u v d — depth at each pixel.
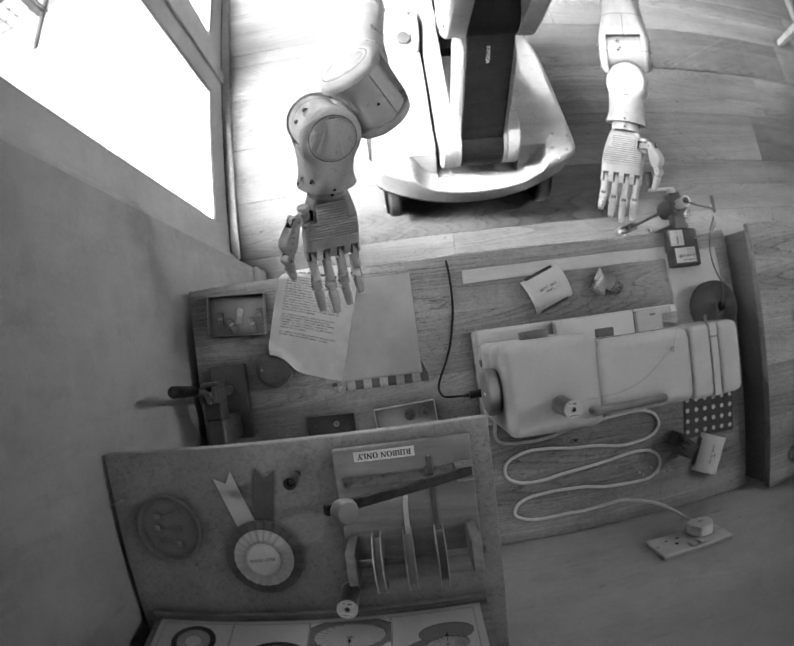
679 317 1.035
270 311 1.033
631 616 0.651
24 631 0.382
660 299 1.036
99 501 0.622
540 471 1.024
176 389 0.745
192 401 1.029
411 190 1.491
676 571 0.749
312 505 0.645
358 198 1.787
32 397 0.517
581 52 1.810
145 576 0.640
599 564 0.853
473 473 0.634
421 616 0.617
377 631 0.598
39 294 0.556
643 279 1.038
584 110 1.801
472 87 1.173
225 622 0.624
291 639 0.591
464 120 1.267
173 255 1.021
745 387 1.080
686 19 1.821
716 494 1.023
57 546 0.499
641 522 0.998
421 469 0.631
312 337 1.030
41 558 0.460
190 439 0.987
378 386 1.028
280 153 1.792
